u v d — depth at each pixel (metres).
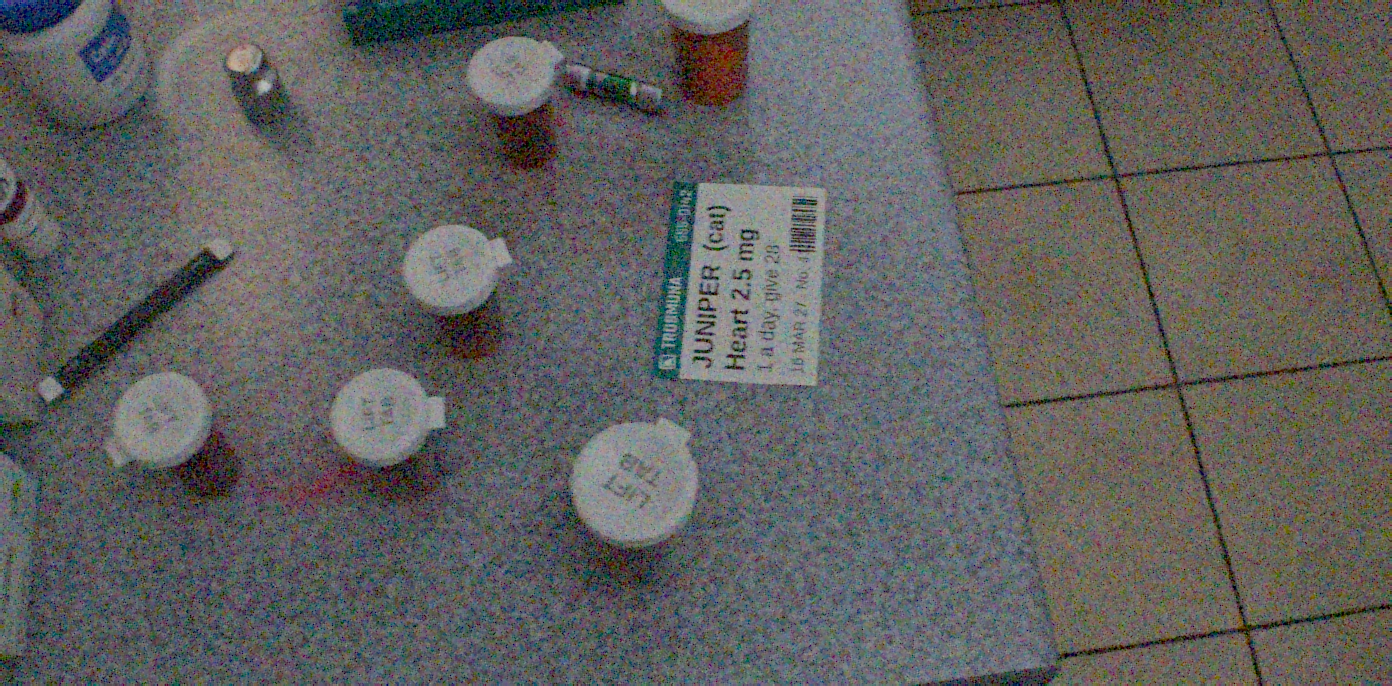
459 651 0.548
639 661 0.544
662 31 0.693
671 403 0.596
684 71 0.681
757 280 0.622
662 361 0.605
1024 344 1.605
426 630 0.552
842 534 0.566
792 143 0.658
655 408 0.595
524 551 0.567
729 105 0.670
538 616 0.554
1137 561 1.477
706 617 0.551
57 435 0.598
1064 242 1.668
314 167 0.661
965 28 1.830
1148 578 1.468
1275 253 1.652
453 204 0.648
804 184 0.647
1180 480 1.519
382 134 0.669
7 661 0.550
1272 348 1.592
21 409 0.588
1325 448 1.530
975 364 0.600
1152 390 1.573
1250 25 1.821
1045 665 0.537
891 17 0.693
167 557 0.570
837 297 0.618
